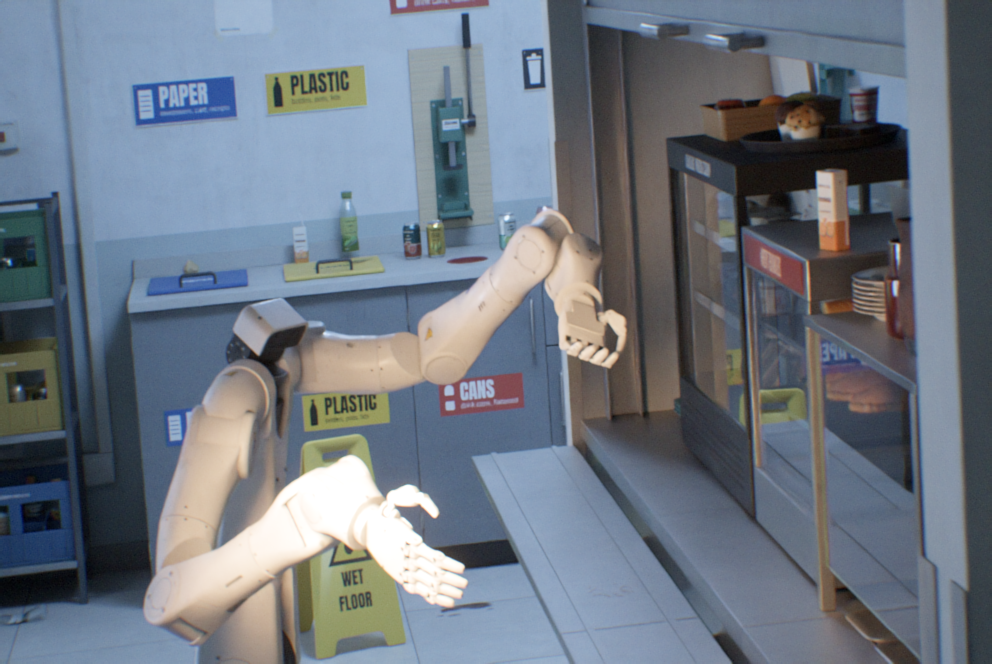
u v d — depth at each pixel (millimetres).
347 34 8444
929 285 1721
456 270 7967
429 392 8034
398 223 8552
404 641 7379
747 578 4172
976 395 1674
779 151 4575
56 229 8333
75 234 8417
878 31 3065
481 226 8569
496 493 5228
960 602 1699
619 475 5086
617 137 5563
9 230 8002
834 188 3988
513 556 8214
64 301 8368
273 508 3461
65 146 8375
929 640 1787
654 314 5635
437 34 8483
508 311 4048
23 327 8437
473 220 8563
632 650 4018
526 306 8037
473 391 8051
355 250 8431
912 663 3630
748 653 3853
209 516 3659
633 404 5649
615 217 5587
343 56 8452
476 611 7669
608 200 5580
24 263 8122
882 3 3055
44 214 8081
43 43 8321
